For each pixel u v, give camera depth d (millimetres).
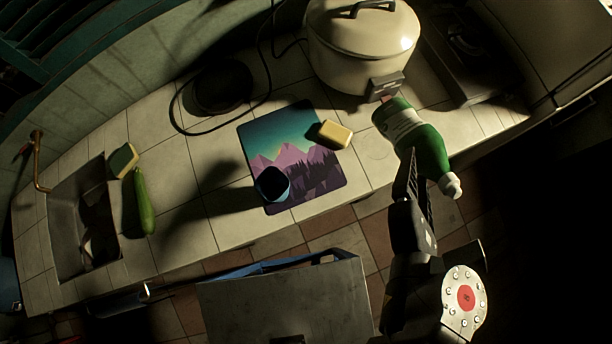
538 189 1409
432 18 646
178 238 619
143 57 568
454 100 642
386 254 1370
